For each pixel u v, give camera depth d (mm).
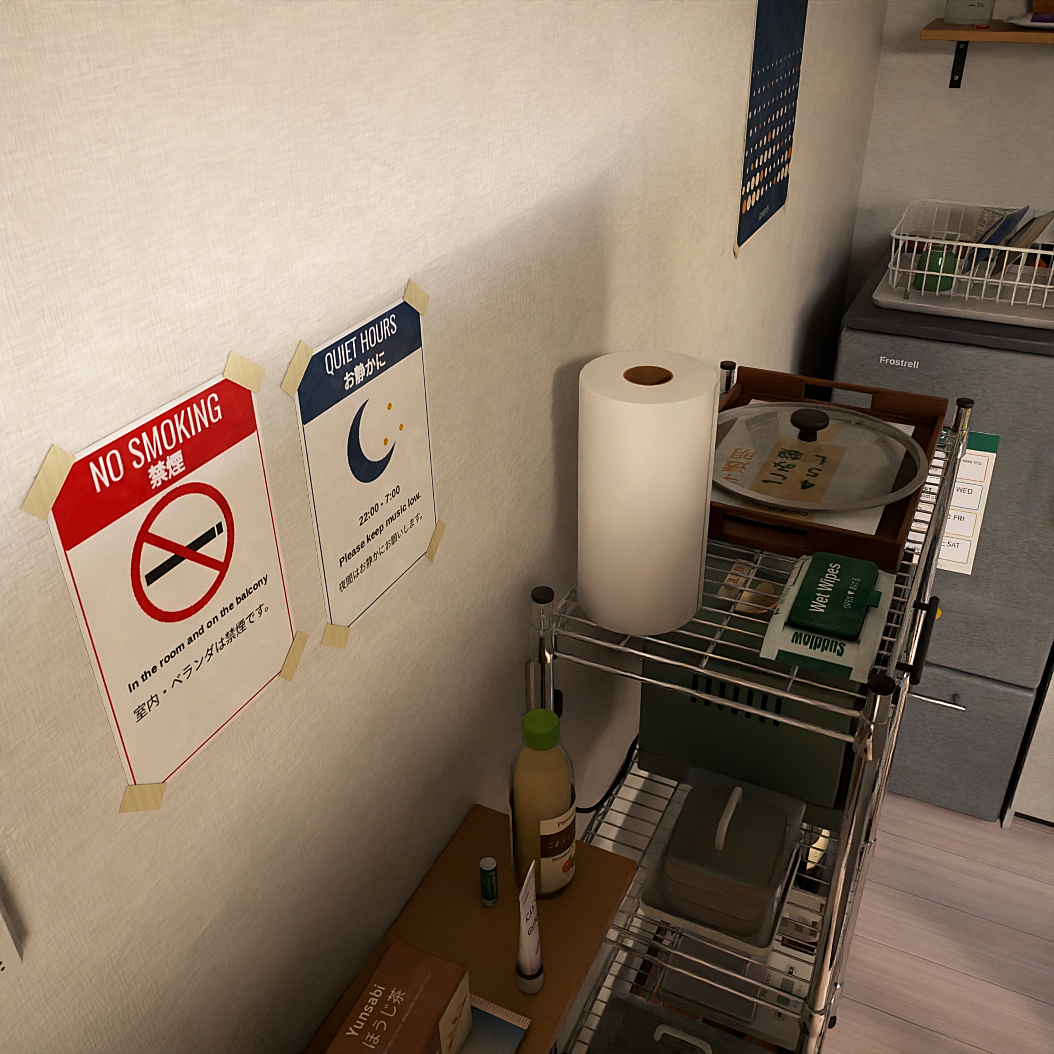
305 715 701
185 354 525
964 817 2321
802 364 2136
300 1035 792
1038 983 1967
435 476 796
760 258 1603
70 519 480
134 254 482
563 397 996
